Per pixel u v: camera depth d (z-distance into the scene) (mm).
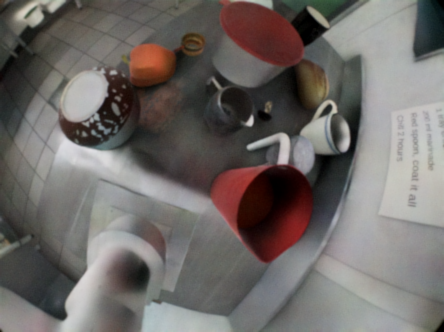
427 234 71
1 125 532
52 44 721
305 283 236
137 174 257
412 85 156
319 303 178
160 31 264
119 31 977
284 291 242
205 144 291
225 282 298
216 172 296
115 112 154
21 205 674
